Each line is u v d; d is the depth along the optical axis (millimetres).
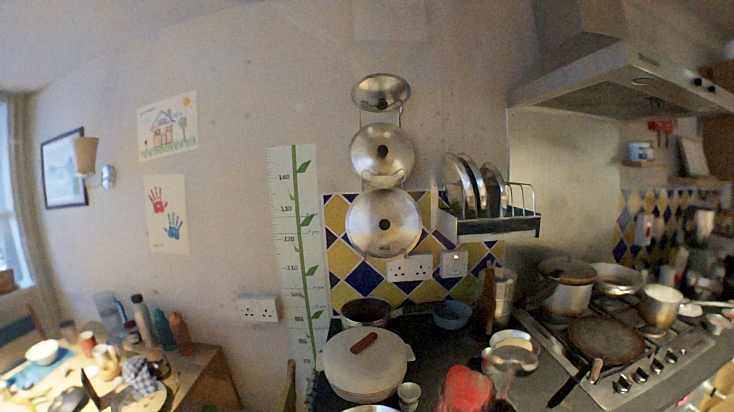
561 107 684
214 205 803
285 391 595
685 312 513
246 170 788
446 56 744
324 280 853
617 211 839
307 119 768
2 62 385
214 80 733
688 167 712
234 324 878
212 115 753
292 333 886
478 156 800
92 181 767
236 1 656
